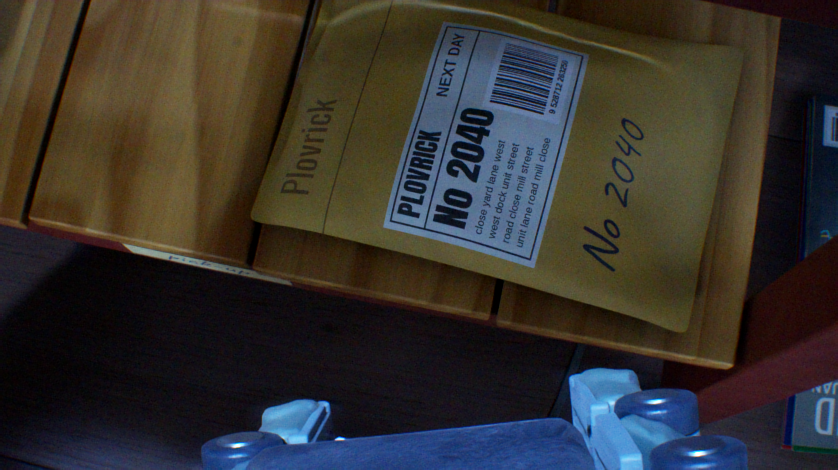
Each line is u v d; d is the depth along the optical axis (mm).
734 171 654
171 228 656
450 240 628
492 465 97
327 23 680
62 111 674
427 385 921
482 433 107
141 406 923
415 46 651
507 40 641
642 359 920
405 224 630
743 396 714
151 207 659
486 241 626
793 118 962
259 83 674
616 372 230
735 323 635
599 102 626
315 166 643
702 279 641
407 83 643
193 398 923
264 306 939
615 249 625
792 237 939
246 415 919
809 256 531
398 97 642
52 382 929
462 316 684
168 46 681
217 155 665
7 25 688
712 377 708
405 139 631
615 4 679
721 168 655
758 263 935
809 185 923
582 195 620
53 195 662
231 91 673
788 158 954
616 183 622
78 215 659
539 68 627
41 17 688
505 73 626
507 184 621
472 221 623
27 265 952
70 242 955
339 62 660
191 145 666
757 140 658
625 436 188
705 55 662
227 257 651
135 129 670
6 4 691
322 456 105
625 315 637
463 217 623
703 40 672
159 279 946
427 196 624
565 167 617
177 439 916
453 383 921
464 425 913
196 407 922
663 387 894
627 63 648
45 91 677
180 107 672
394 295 644
